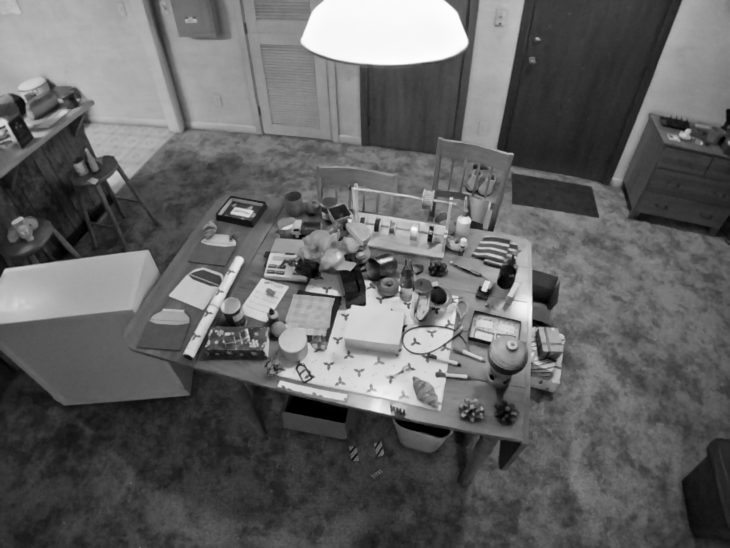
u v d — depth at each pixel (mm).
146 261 1890
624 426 2120
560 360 2294
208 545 1755
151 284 1922
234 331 1572
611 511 1835
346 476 1988
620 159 3347
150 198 3401
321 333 1623
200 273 1830
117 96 4042
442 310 1701
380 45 858
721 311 2618
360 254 1797
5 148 2325
